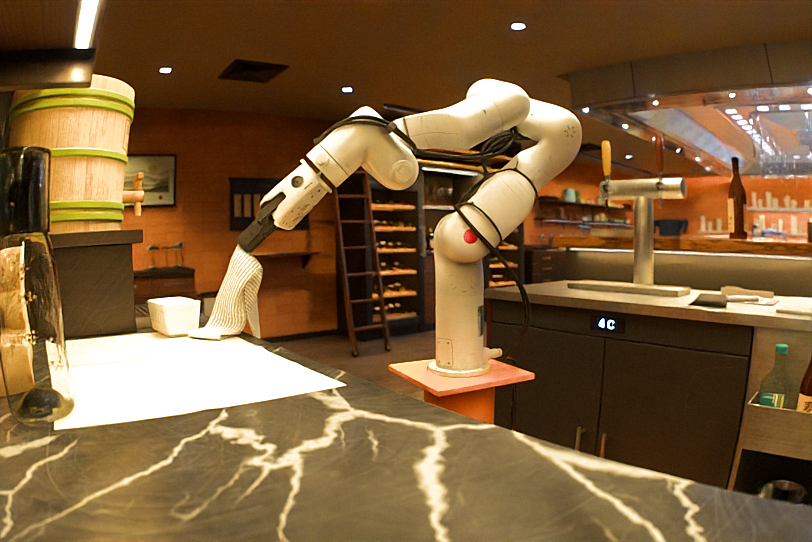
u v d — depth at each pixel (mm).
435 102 4919
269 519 262
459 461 348
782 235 5353
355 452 366
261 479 314
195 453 347
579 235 8841
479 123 864
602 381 1431
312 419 438
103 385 499
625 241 1790
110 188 844
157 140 4383
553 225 8311
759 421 936
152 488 282
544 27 2885
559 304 1530
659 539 218
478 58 3574
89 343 723
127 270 830
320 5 2583
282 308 5389
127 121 879
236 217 4978
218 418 429
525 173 963
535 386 1632
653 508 252
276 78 3919
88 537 209
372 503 287
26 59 293
